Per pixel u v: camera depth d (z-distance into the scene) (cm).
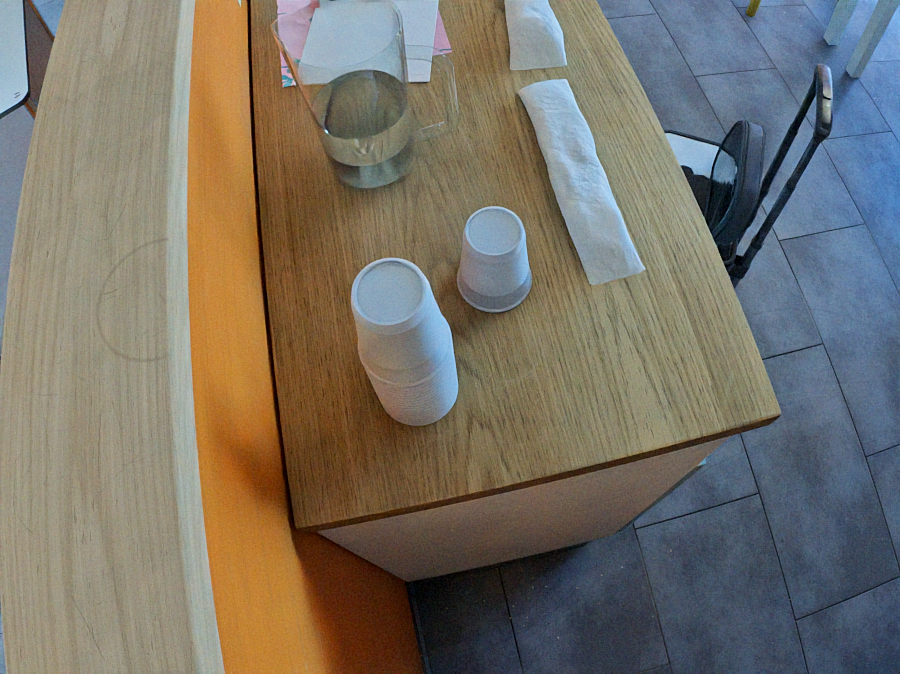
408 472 57.9
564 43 77.5
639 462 65.2
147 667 29.1
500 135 72.0
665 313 62.6
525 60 75.7
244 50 78.2
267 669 41.1
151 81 44.8
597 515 95.9
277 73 78.0
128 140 42.6
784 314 158.9
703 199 125.4
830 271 163.1
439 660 132.1
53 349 36.4
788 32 199.9
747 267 122.9
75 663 29.1
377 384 52.3
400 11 80.9
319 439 59.4
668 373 60.2
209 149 55.5
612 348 61.4
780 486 142.1
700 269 64.2
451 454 58.3
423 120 73.4
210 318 47.7
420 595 137.8
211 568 36.9
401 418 58.2
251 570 43.8
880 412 147.0
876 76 191.5
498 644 132.8
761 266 164.6
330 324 63.9
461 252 66.3
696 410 58.6
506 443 58.5
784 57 194.9
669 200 67.6
